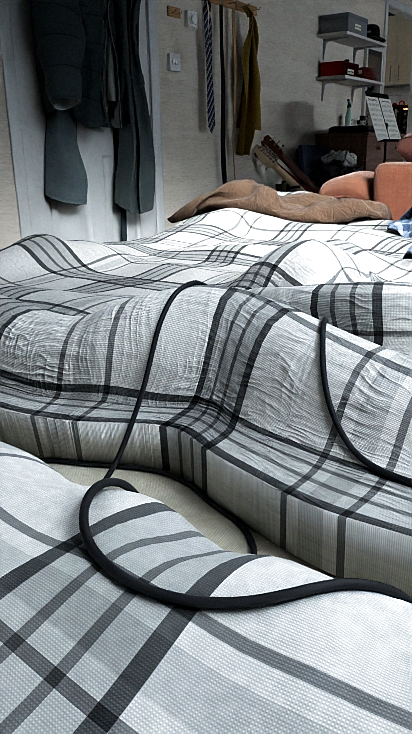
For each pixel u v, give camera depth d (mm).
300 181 4393
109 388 536
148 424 508
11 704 198
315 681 199
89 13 2528
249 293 540
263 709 196
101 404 536
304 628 219
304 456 442
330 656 206
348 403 443
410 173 2044
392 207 2115
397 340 616
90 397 540
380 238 1372
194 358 525
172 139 3384
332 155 4253
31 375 562
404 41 6491
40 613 229
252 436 475
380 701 190
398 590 251
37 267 1097
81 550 262
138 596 236
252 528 438
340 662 204
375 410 433
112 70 2811
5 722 193
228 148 3809
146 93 3162
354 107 5092
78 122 2849
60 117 2667
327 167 4406
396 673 201
